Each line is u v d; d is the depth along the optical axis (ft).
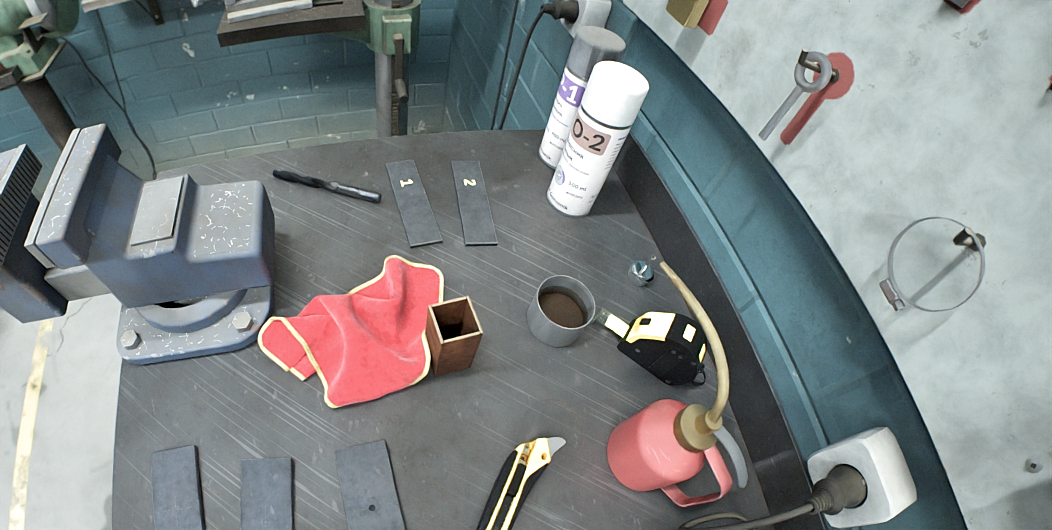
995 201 0.494
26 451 3.804
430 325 1.314
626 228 1.841
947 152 0.568
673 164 1.628
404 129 3.461
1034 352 0.452
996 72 0.433
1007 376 0.504
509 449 1.358
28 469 3.720
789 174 1.000
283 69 4.397
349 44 4.304
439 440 1.360
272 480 1.238
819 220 0.933
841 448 0.896
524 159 2.000
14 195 1.018
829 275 1.015
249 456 1.290
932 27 0.521
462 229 1.758
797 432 1.178
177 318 1.363
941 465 0.705
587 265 1.723
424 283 1.618
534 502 1.283
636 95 1.279
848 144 0.798
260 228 1.326
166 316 1.361
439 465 1.322
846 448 0.881
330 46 4.281
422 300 1.584
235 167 1.874
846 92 0.763
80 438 3.962
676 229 1.653
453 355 1.333
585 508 1.279
